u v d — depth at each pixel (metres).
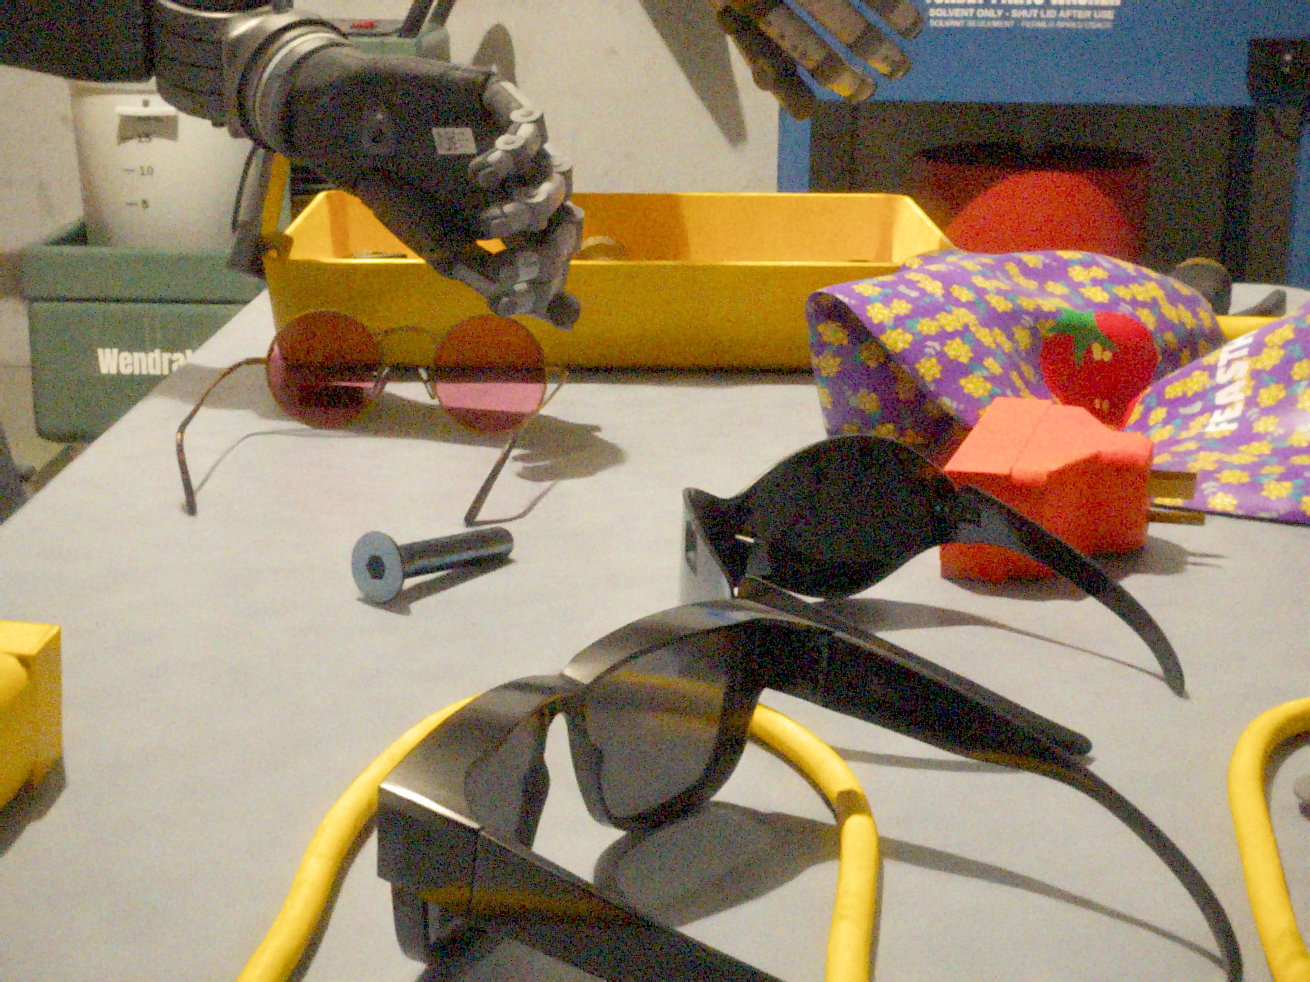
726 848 0.553
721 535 0.703
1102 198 3.302
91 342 3.335
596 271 1.060
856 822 0.548
